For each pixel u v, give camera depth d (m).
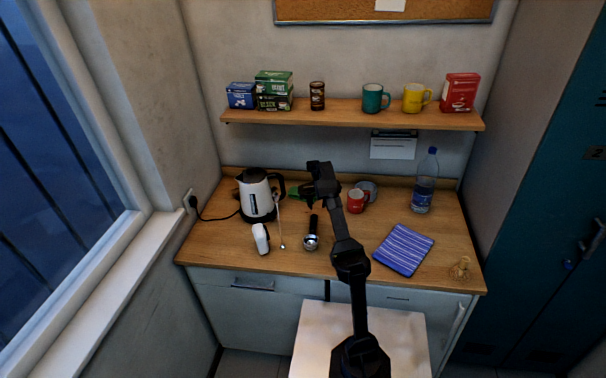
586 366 1.538
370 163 1.609
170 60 1.235
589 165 0.929
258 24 1.278
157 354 1.268
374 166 1.616
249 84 1.341
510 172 1.086
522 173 1.007
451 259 1.275
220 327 1.686
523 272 1.243
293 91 1.432
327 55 1.314
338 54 1.305
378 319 1.219
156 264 1.225
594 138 0.878
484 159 1.317
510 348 1.588
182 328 1.447
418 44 1.239
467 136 1.444
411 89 1.281
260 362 1.860
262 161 1.700
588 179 0.957
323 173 0.995
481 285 1.178
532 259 1.193
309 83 1.283
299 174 1.692
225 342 1.791
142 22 1.068
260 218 1.466
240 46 1.343
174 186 1.314
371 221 1.458
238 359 1.878
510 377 1.748
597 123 0.852
